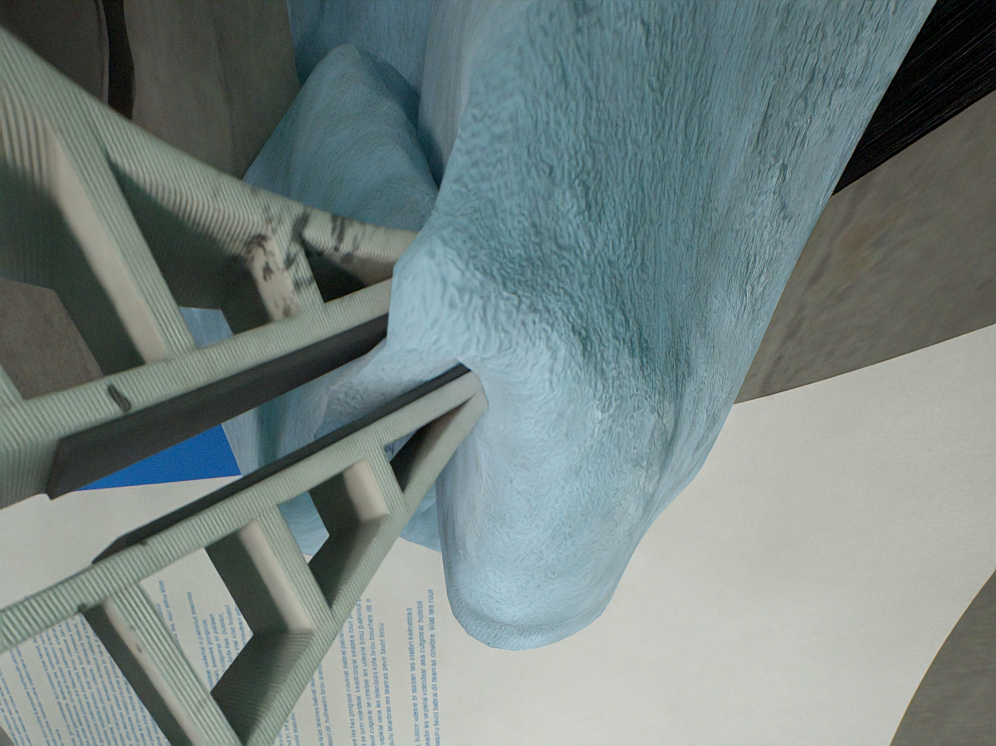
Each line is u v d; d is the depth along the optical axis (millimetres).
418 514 163
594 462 69
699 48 73
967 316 164
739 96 85
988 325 164
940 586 184
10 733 311
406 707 243
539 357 54
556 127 58
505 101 56
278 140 143
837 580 187
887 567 184
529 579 85
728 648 201
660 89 69
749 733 213
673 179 75
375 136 98
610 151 63
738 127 88
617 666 213
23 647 281
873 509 178
